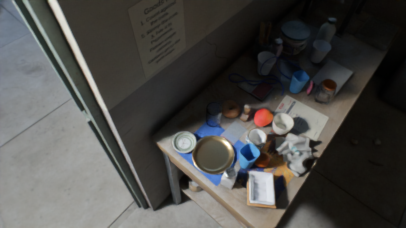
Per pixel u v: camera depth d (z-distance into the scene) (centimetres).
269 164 105.4
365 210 179.6
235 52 138.5
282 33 136.6
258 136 108.6
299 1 175.7
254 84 128.1
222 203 108.9
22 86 236.3
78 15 58.9
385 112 227.9
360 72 136.1
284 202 96.9
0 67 249.0
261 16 139.6
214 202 156.4
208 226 171.7
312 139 112.4
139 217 174.0
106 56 71.6
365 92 240.5
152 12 76.0
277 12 154.8
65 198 180.1
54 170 191.5
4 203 177.4
